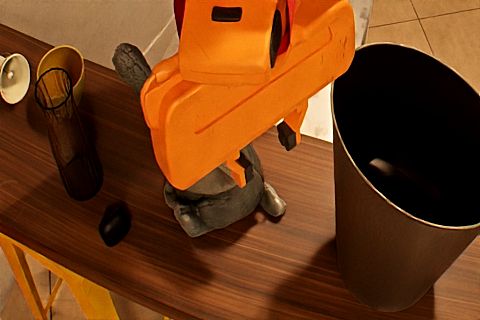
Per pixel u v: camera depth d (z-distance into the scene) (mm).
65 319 1583
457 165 841
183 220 830
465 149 818
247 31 364
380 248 723
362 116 851
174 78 398
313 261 890
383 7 2824
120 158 922
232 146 448
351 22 505
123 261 809
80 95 940
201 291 815
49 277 1656
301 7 474
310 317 830
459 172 840
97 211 849
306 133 1207
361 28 1426
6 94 912
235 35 361
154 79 387
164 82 393
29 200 820
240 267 856
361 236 741
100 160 909
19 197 817
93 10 1814
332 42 503
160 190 906
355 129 853
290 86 479
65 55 961
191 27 364
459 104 804
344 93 792
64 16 1661
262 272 860
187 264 837
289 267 875
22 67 946
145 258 824
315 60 493
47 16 1574
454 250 696
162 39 2325
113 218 802
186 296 803
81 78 923
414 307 872
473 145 801
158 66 387
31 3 1483
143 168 923
